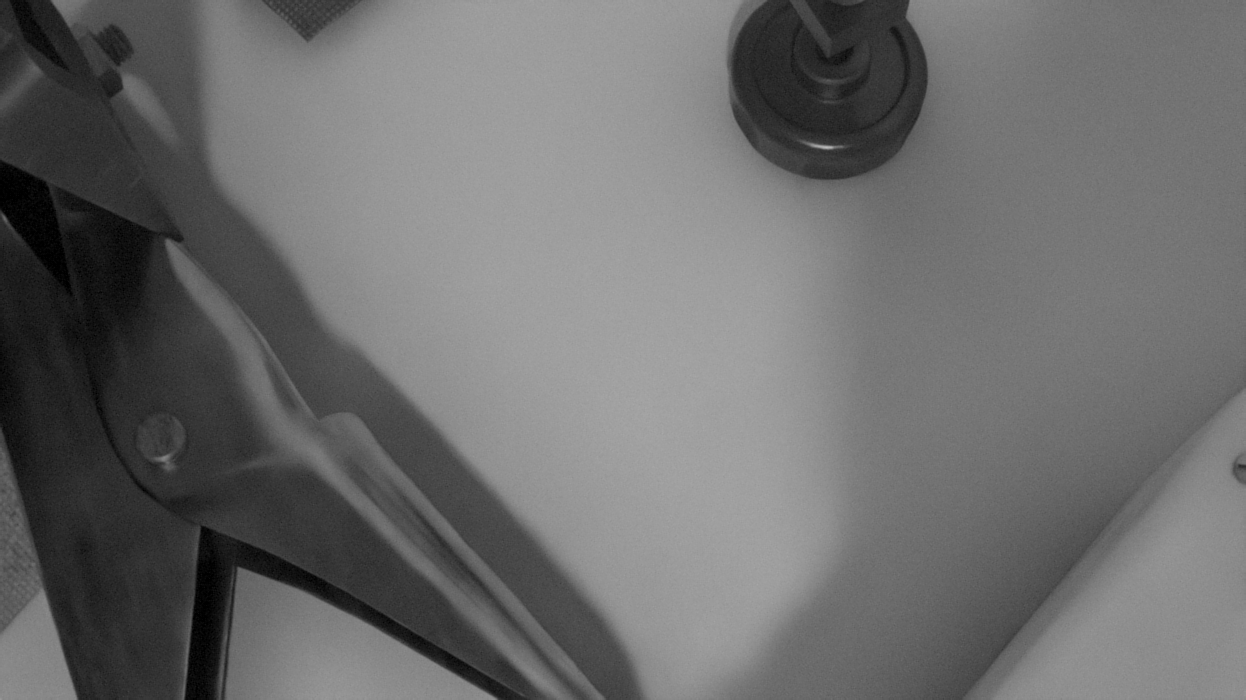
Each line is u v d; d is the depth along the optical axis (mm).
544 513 404
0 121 320
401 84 438
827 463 407
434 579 358
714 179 430
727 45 441
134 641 353
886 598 397
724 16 444
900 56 420
